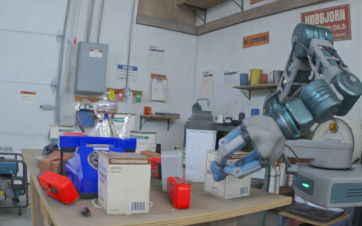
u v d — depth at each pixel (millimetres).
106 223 507
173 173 777
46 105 3462
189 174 943
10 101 3242
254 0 3677
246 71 3788
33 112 3405
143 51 4250
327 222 1716
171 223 567
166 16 4417
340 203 717
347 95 600
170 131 4503
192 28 4627
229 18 4042
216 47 4312
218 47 4275
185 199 632
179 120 4581
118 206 564
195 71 4711
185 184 649
